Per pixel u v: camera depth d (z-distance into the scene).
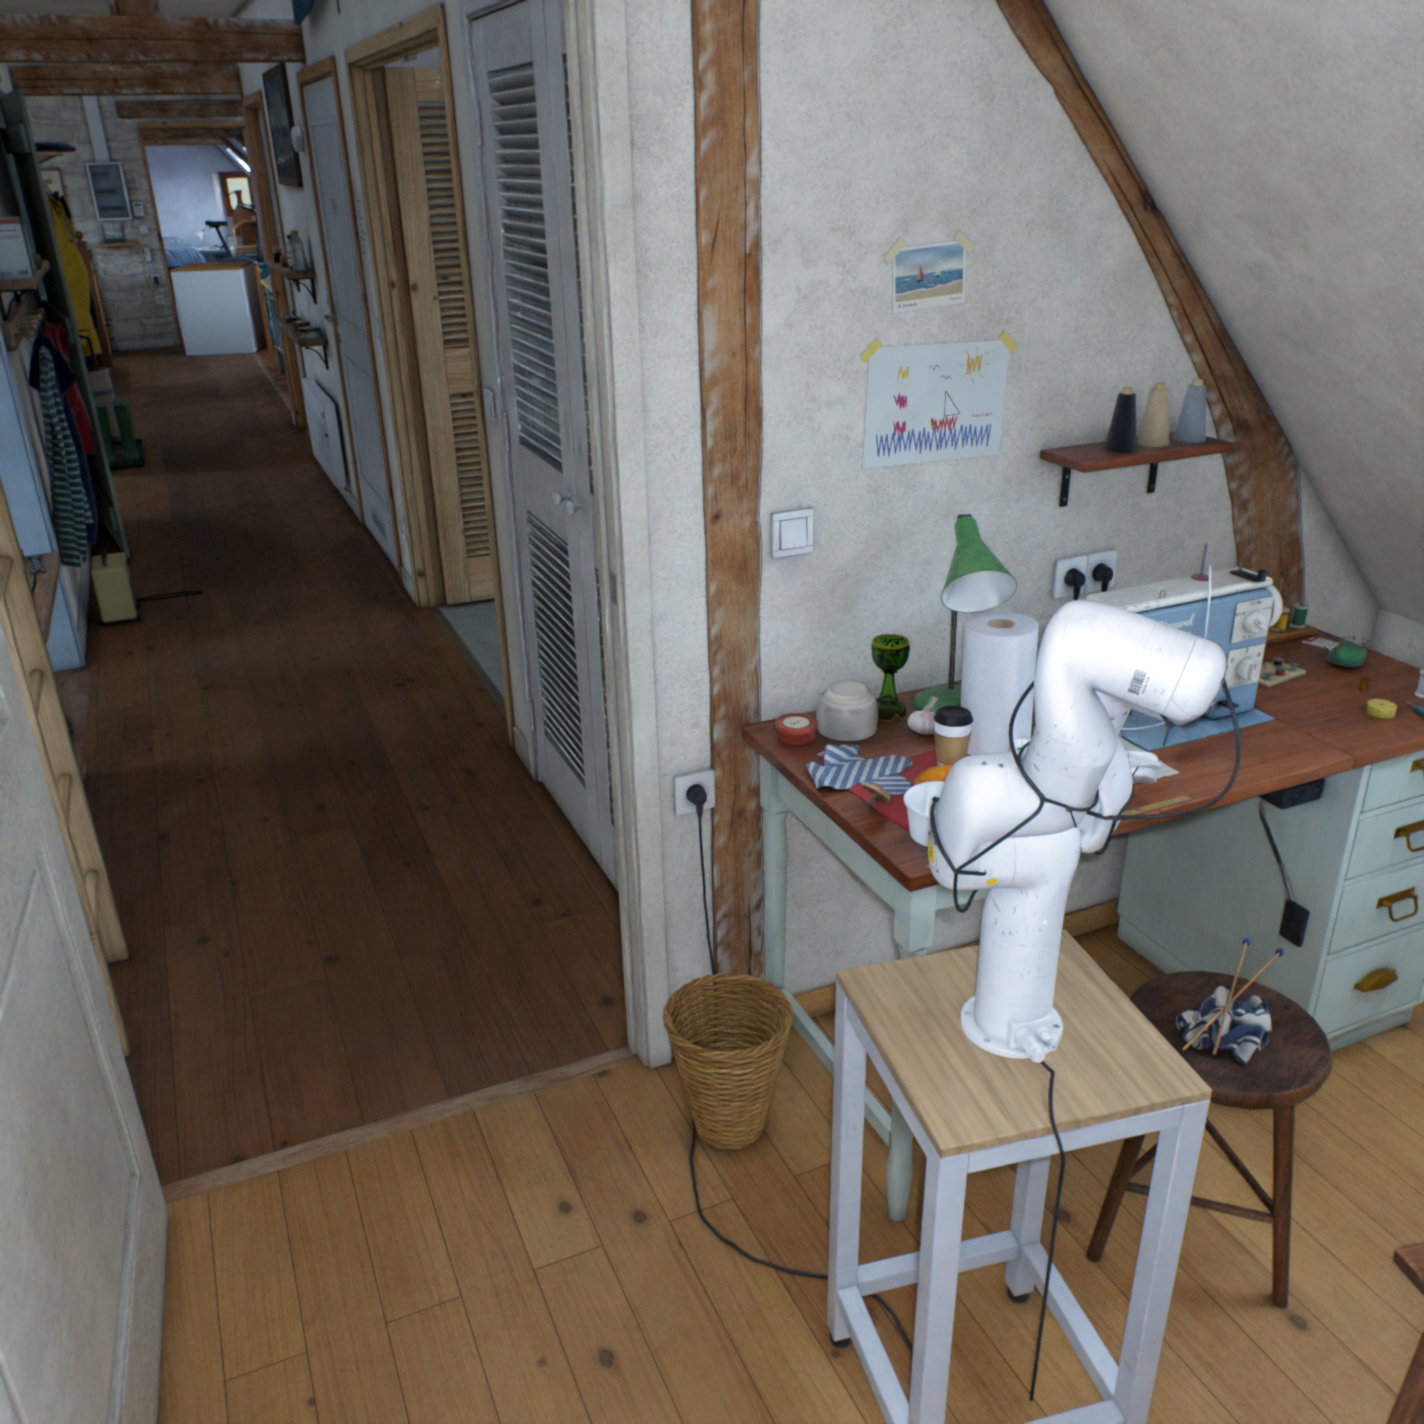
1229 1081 1.823
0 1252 1.299
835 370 2.124
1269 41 1.730
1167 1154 1.499
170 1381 1.923
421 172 4.481
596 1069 2.552
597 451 2.050
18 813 1.652
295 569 5.681
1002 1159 1.410
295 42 5.176
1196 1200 1.993
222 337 11.869
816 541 2.240
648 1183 2.270
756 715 2.330
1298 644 2.602
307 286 6.637
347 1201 2.246
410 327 4.714
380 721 4.141
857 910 2.635
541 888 3.184
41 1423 1.337
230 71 7.727
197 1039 2.668
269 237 8.069
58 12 7.055
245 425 8.748
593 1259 2.117
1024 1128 1.400
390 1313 2.027
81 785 2.739
